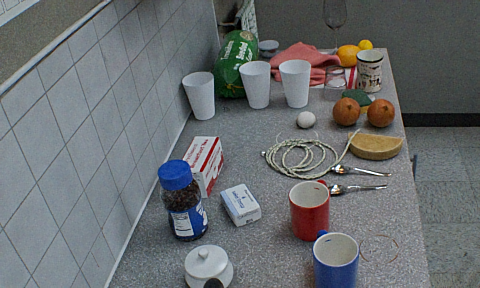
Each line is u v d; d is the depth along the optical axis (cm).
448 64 247.5
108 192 89.1
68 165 75.3
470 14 228.6
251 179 109.4
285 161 113.5
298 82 127.5
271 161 114.2
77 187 78.0
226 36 155.9
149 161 109.2
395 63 253.1
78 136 78.5
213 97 132.1
